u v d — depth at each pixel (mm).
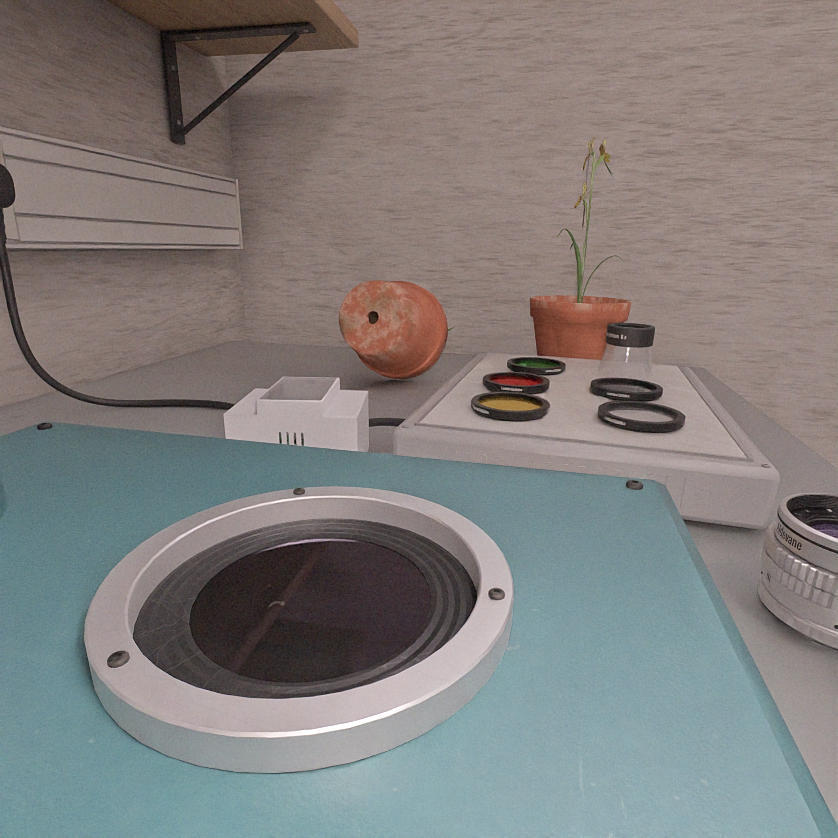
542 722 84
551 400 435
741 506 315
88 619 95
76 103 602
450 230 862
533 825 69
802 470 420
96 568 122
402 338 580
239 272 952
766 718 86
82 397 523
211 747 74
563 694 90
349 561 126
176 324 798
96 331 655
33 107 553
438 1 776
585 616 109
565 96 776
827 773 175
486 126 808
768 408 837
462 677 84
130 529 138
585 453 333
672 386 488
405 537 135
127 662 85
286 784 74
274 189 902
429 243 874
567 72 767
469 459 353
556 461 338
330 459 186
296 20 670
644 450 333
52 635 101
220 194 807
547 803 72
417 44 797
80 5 597
